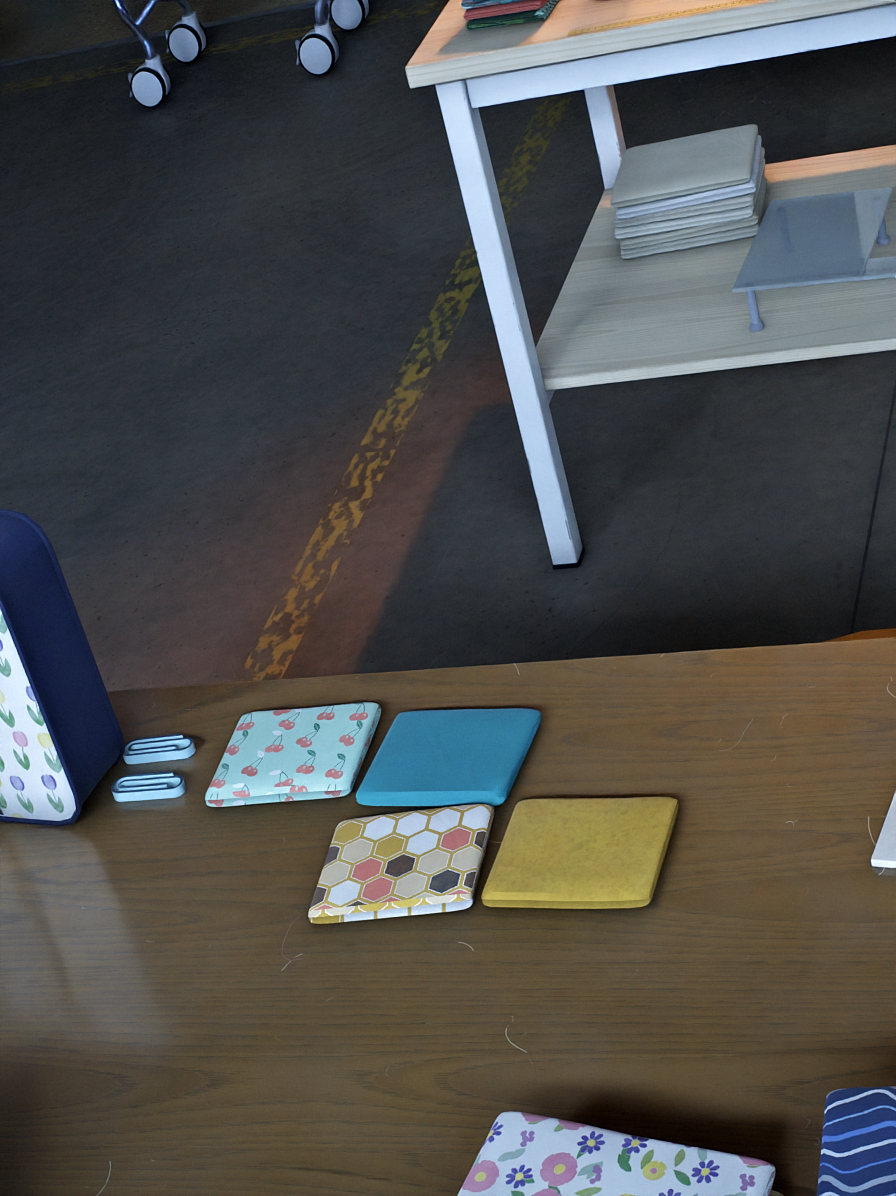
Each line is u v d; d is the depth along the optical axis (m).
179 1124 1.513
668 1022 1.460
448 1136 1.432
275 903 1.682
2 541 1.754
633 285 3.517
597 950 1.537
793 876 1.542
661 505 3.528
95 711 1.843
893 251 3.358
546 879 1.593
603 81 3.017
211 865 1.744
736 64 4.989
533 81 3.046
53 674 1.792
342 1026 1.547
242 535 3.841
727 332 3.296
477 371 4.101
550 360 3.386
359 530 3.739
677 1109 1.395
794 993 1.449
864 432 3.535
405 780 1.739
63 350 4.741
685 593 3.304
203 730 1.906
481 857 1.642
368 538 3.708
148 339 4.659
